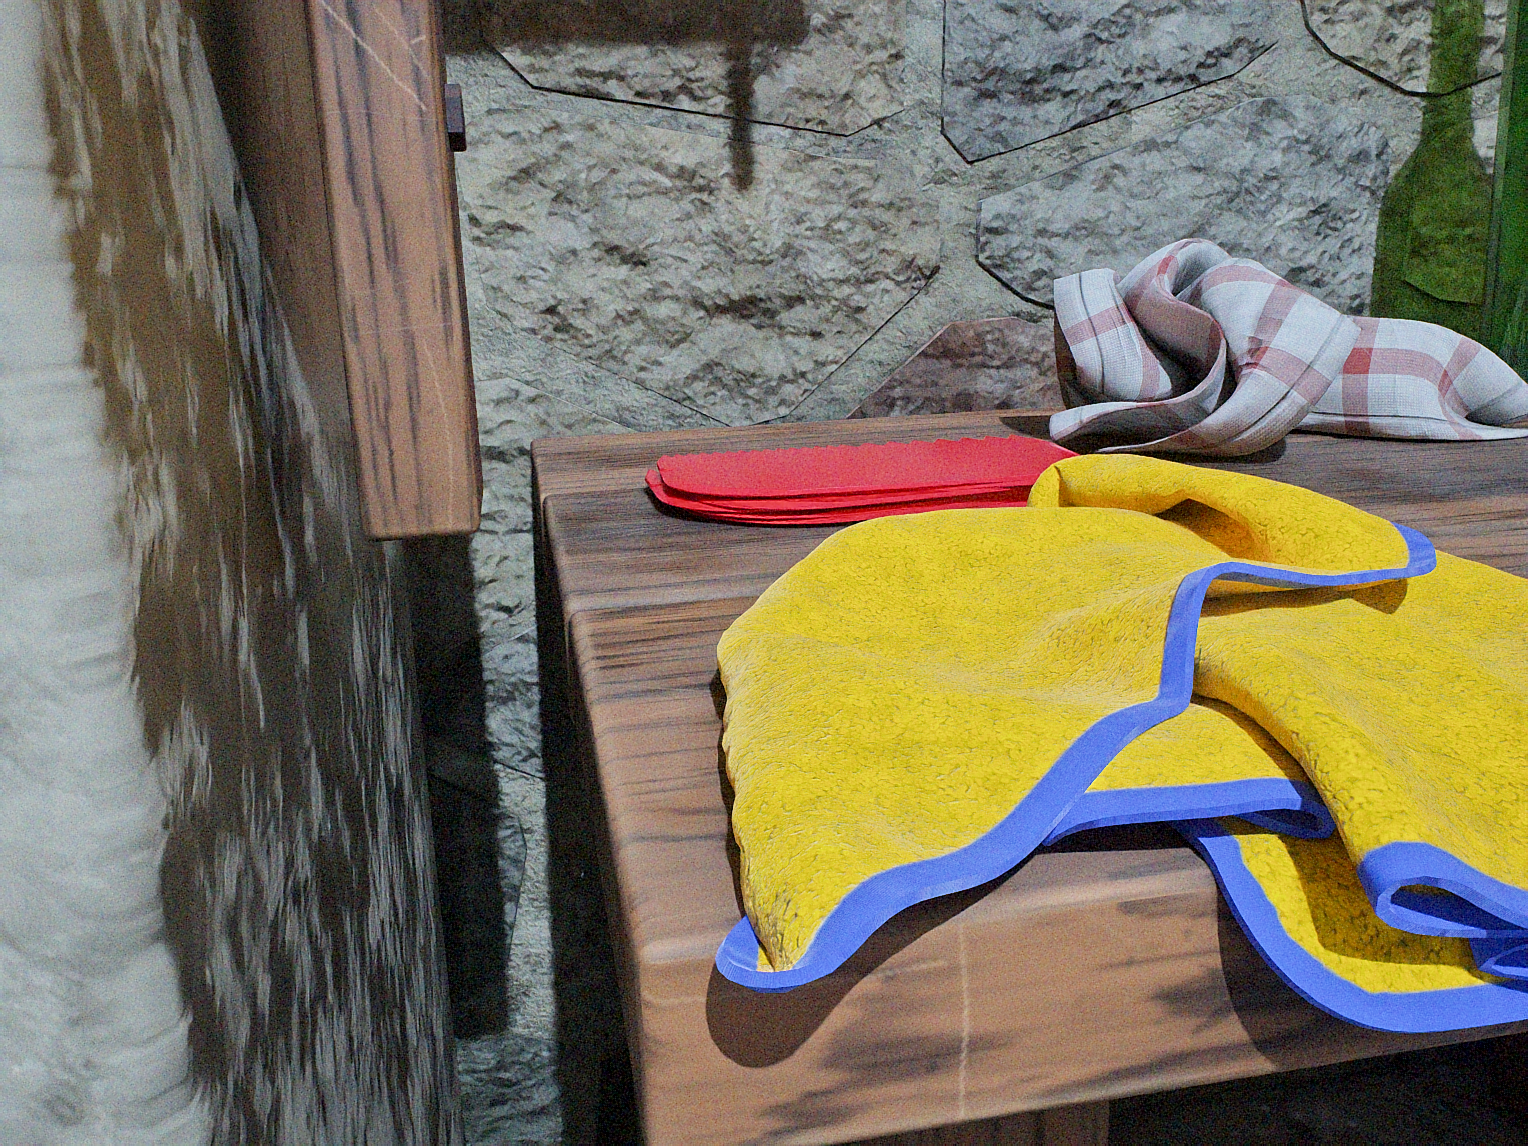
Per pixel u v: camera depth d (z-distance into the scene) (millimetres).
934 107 680
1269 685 189
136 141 225
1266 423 485
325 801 362
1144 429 535
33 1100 203
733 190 667
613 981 752
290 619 332
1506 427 556
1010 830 174
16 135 178
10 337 180
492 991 742
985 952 172
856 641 262
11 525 185
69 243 187
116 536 197
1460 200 745
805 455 490
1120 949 176
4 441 182
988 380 714
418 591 682
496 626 696
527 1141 763
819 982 169
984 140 685
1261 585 236
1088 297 553
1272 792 176
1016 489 429
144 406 217
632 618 318
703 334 682
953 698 201
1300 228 729
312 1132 306
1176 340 535
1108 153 702
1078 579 280
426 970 599
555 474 544
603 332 672
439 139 296
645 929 169
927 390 709
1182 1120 828
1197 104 707
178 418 238
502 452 674
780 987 144
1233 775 181
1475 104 738
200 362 258
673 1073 167
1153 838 188
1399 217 744
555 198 652
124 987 204
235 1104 238
